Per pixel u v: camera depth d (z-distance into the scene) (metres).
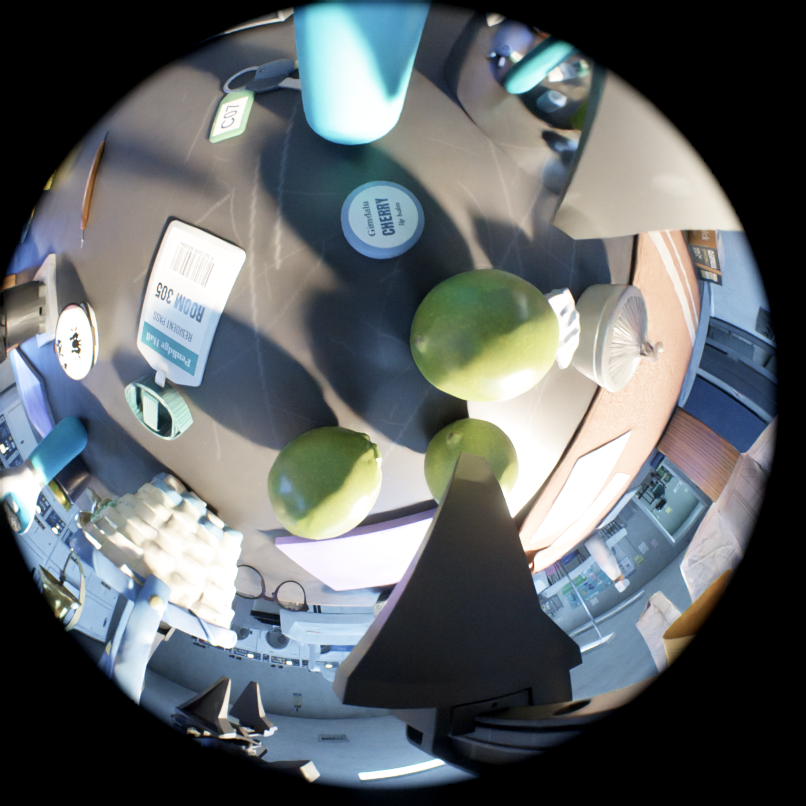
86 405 0.097
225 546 0.137
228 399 0.122
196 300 0.091
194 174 0.058
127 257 0.067
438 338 0.074
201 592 0.088
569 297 0.097
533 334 0.062
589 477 0.227
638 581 1.744
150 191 0.052
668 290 0.116
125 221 0.054
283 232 0.088
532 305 0.062
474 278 0.070
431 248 0.101
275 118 0.052
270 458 0.145
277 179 0.074
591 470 0.219
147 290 0.080
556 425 0.169
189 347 0.101
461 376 0.073
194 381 0.110
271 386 0.122
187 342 0.099
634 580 1.872
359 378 0.127
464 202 0.090
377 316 0.114
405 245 0.086
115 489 0.147
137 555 0.063
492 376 0.069
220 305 0.095
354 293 0.107
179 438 0.129
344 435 0.108
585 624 2.316
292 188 0.078
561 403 0.158
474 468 0.070
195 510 0.135
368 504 0.100
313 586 0.265
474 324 0.065
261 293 0.100
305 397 0.128
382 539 0.189
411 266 0.104
